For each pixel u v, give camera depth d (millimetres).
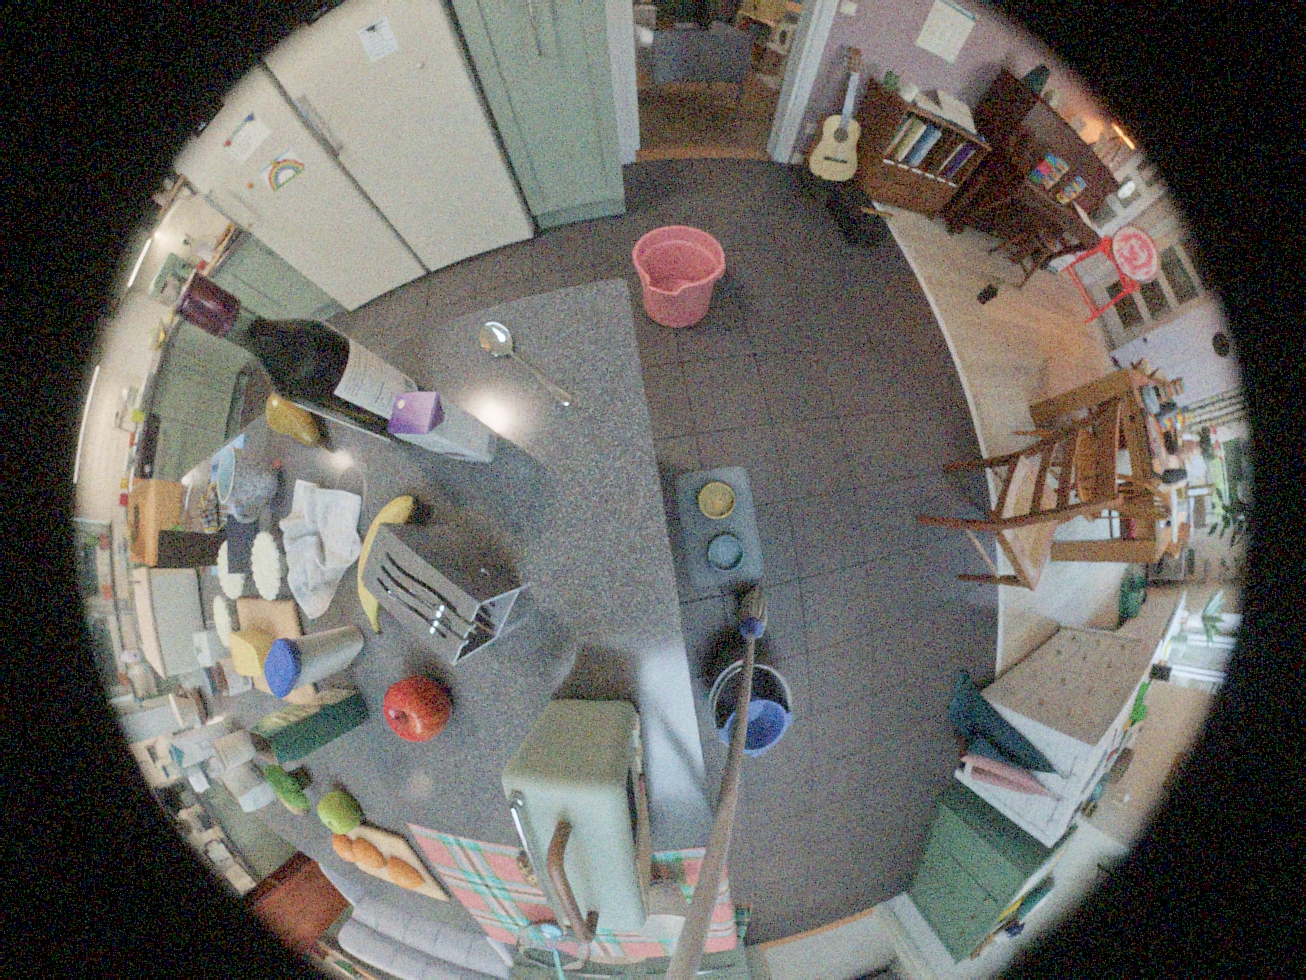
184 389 710
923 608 1190
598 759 200
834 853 1030
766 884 1010
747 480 1245
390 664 307
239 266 592
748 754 1128
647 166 1460
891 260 1393
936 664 1158
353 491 331
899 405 1290
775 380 1296
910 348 1325
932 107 665
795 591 1205
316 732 201
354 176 611
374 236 952
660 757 299
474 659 311
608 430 337
